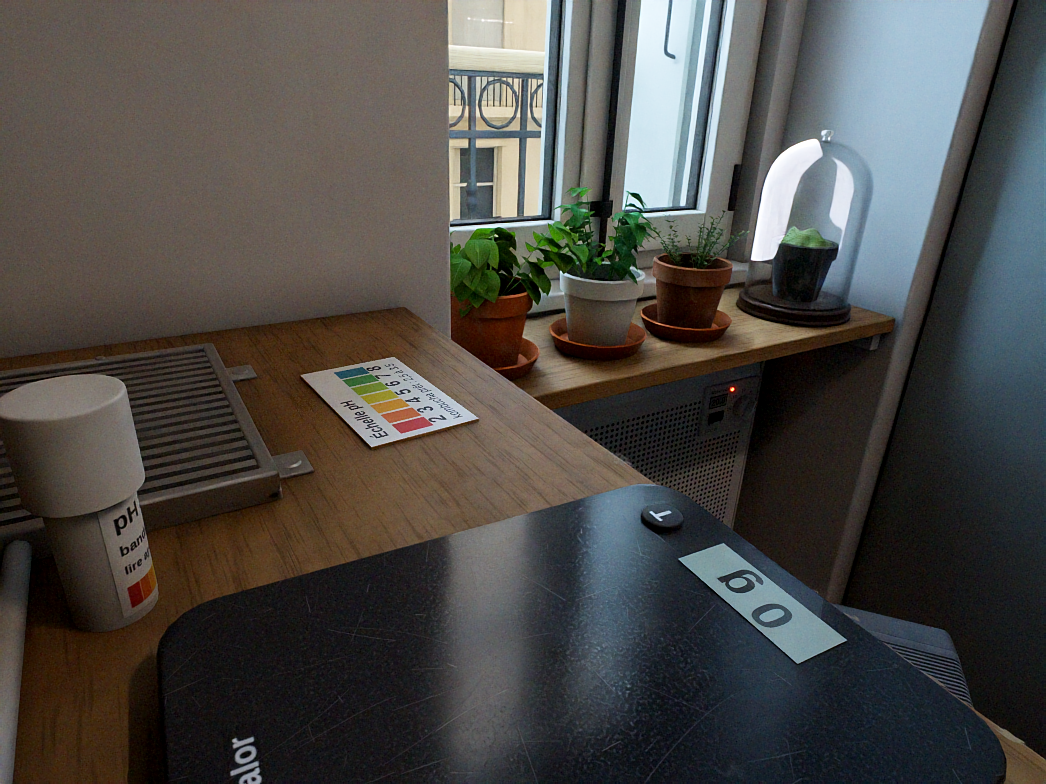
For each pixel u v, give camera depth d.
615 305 0.858
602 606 0.244
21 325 0.486
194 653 0.217
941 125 0.995
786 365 1.309
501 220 1.044
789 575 0.264
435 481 0.351
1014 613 1.080
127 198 0.491
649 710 0.203
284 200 0.546
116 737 0.209
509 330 0.789
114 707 0.219
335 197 0.566
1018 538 1.055
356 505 0.329
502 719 0.199
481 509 0.329
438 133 0.591
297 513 0.321
